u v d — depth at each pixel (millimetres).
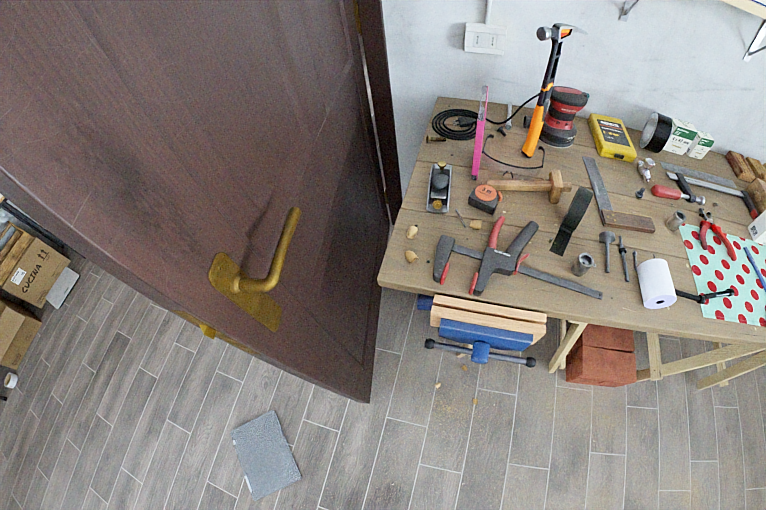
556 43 480
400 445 1064
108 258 171
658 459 911
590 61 722
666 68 648
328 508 937
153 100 202
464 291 548
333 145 679
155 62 193
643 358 1152
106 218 166
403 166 1290
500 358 530
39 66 101
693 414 978
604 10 594
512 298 534
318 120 577
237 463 1026
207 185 287
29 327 1314
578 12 623
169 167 225
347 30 716
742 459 821
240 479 991
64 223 135
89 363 1261
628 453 948
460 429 1084
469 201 642
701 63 592
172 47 205
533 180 695
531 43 735
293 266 497
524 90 865
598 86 774
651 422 998
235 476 996
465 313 525
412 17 752
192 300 261
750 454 821
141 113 186
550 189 641
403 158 1251
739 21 460
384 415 1132
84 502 855
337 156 713
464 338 555
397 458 1037
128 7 152
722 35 509
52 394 1144
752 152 715
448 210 656
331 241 699
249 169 357
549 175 665
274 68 389
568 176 698
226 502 935
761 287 483
